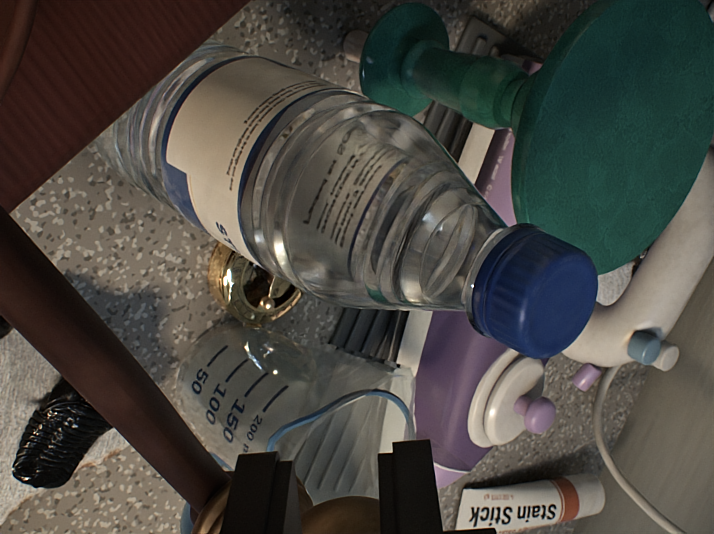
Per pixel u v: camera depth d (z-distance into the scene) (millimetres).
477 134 518
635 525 749
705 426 733
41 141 246
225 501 219
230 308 468
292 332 517
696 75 381
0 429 408
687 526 725
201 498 222
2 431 408
